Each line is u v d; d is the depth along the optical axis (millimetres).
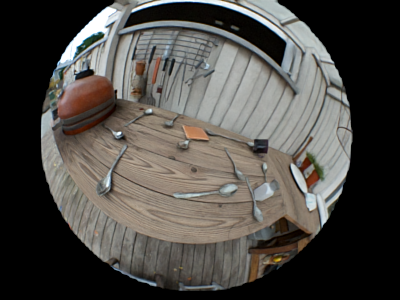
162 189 193
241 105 668
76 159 97
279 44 428
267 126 744
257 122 736
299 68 310
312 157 397
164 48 437
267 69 456
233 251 354
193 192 213
